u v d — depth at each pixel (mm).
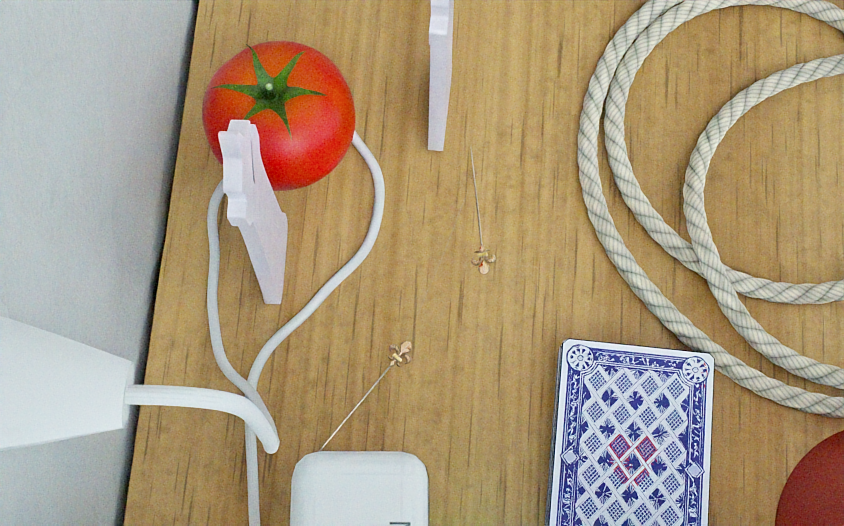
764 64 502
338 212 484
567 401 445
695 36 506
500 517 448
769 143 492
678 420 443
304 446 456
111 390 236
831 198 485
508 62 503
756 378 455
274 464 454
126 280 445
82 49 375
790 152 491
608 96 493
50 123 351
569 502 434
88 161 389
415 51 504
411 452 455
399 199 485
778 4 505
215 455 455
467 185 487
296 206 484
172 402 235
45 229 353
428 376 464
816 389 462
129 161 437
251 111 443
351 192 486
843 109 496
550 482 441
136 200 451
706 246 462
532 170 489
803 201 485
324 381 463
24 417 233
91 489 419
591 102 489
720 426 458
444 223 482
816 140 492
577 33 507
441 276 476
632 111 496
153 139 469
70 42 363
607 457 439
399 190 486
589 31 507
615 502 434
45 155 348
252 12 510
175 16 490
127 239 442
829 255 478
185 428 458
